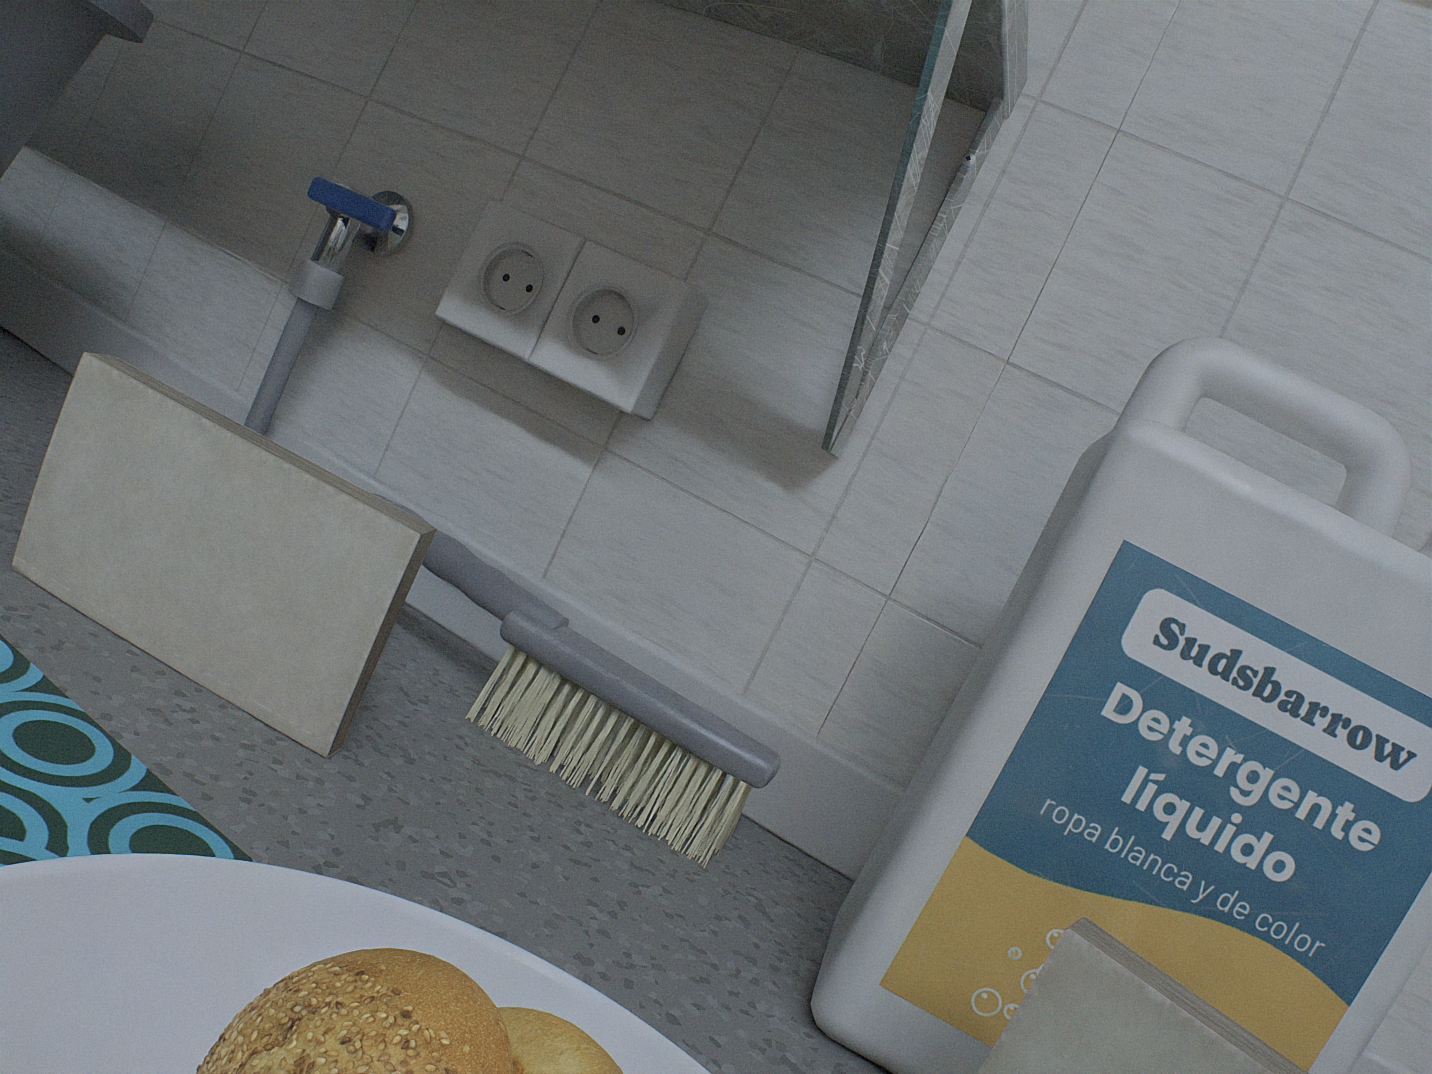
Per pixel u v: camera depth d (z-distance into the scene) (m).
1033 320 0.541
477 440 0.643
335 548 0.383
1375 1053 0.459
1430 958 0.465
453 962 0.242
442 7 0.669
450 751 0.461
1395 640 0.316
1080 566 0.343
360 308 0.676
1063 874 0.342
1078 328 0.534
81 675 0.354
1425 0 0.482
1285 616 0.325
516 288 0.606
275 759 0.373
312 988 0.174
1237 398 0.371
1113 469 0.343
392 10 0.683
